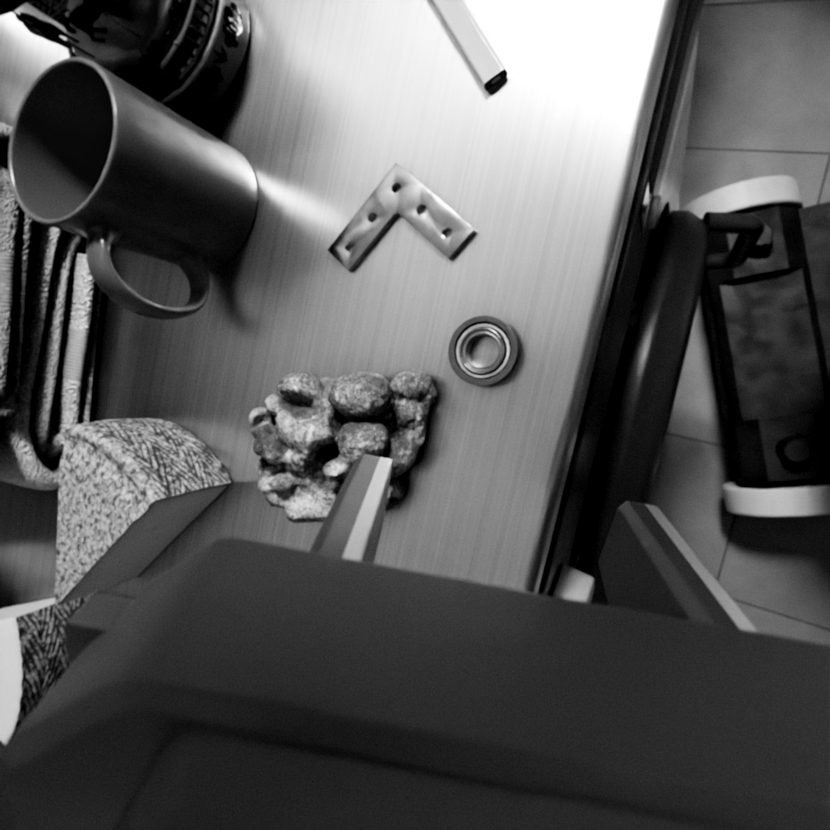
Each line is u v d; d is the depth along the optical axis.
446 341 0.280
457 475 0.277
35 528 0.415
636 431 0.436
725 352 0.940
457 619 0.062
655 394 0.436
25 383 0.352
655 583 0.103
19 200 0.270
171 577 0.069
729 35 1.101
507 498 0.267
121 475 0.298
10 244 0.324
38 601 0.403
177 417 0.355
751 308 0.918
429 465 0.283
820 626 1.029
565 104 0.257
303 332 0.316
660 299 0.451
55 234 0.351
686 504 1.127
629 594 0.114
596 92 0.251
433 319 0.283
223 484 0.329
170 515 0.317
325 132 0.312
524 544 0.263
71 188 0.302
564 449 0.258
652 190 0.310
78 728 0.051
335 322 0.307
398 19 0.294
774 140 1.068
